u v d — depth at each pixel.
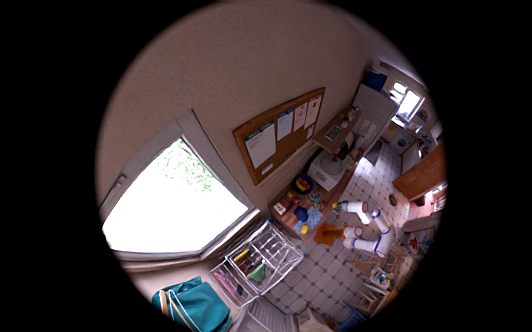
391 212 1.735
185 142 0.291
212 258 1.147
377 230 1.617
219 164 0.439
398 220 1.596
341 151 1.211
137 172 0.192
